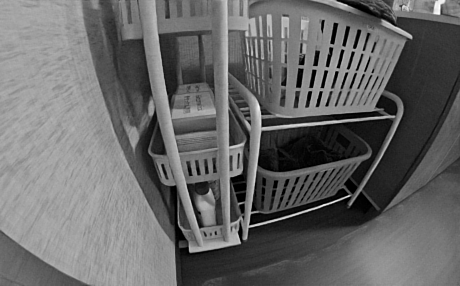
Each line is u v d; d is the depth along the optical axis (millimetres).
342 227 574
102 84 202
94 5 157
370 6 189
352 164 481
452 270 298
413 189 537
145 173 360
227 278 454
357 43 264
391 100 450
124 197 237
